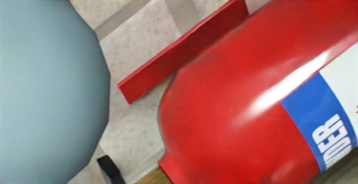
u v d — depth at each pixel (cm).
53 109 9.9
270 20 88.4
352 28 86.0
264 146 85.1
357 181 141.5
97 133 10.6
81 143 10.3
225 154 85.3
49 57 9.9
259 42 87.2
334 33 86.0
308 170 88.1
